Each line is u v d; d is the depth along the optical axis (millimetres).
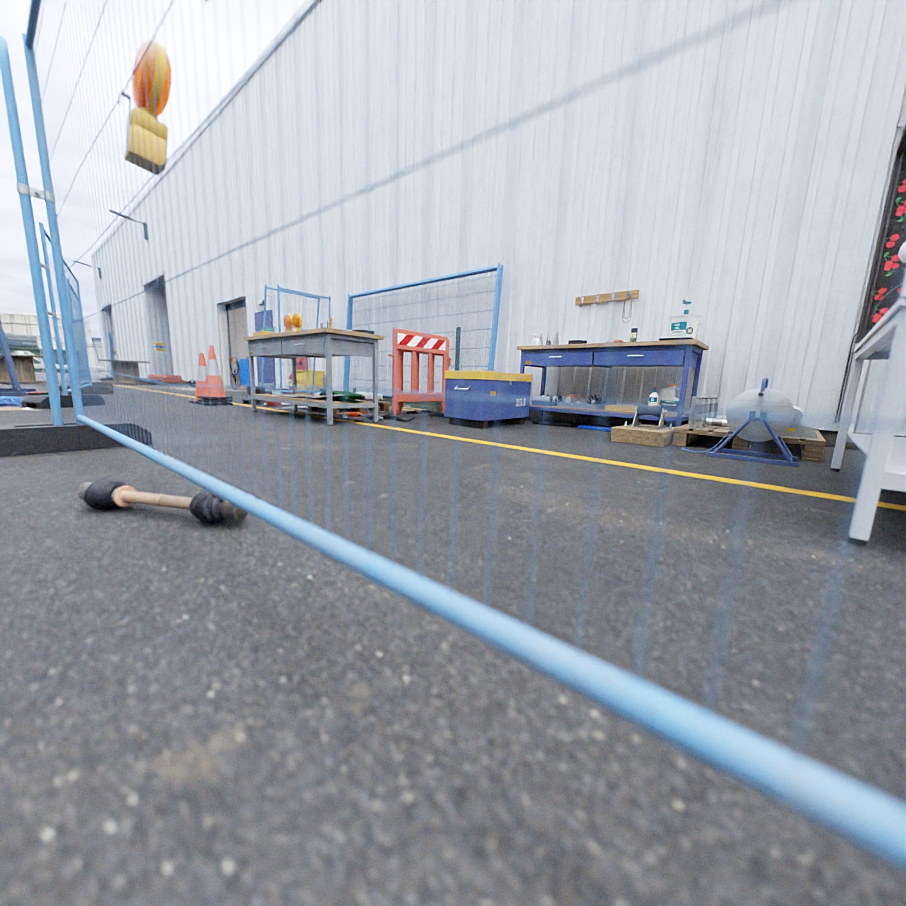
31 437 1981
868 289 2139
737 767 279
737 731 292
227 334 12413
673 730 305
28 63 1867
